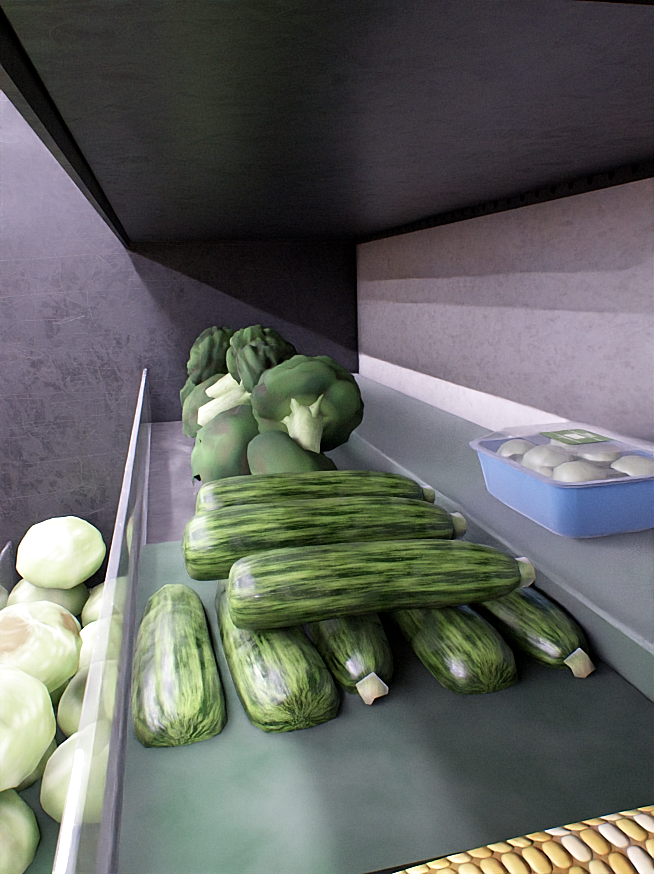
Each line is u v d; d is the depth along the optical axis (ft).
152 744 1.085
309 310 4.719
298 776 1.013
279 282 4.638
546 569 1.491
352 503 1.531
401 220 3.433
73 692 3.174
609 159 1.824
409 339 3.809
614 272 2.059
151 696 1.124
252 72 0.988
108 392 4.521
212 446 2.668
